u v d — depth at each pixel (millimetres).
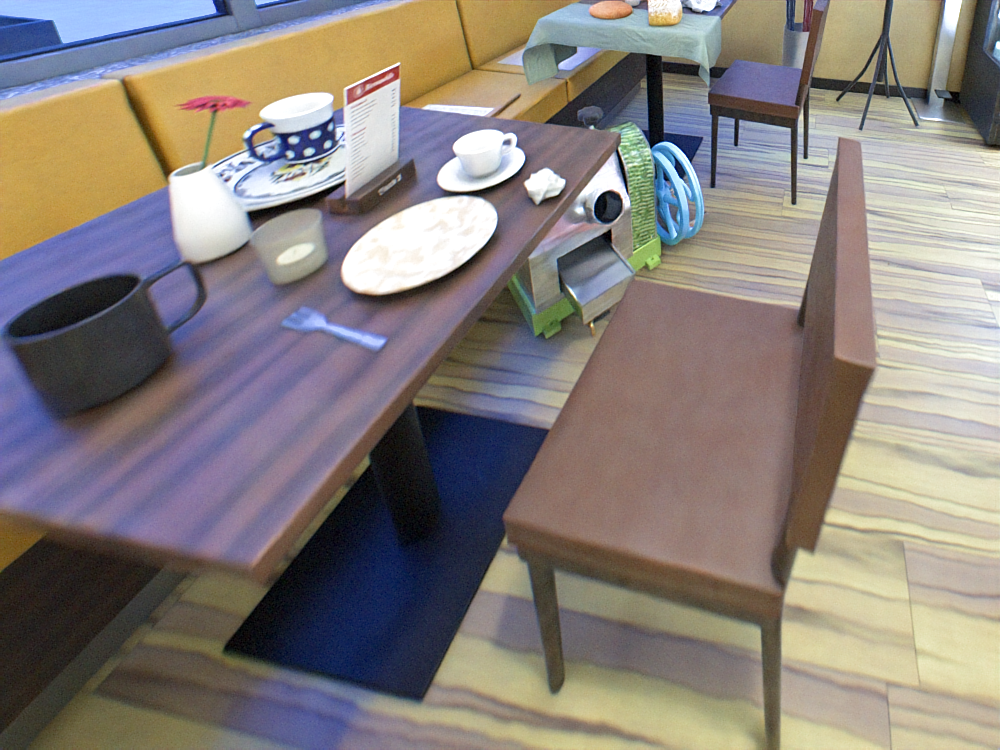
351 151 720
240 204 726
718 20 1930
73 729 715
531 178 800
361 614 833
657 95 2170
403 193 794
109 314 457
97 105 972
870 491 1061
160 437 445
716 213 1921
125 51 1165
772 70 2203
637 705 767
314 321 561
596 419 744
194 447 439
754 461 703
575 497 650
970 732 762
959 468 1115
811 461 492
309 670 774
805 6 2938
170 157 1083
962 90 3023
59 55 1064
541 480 665
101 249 646
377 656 791
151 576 795
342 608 839
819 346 563
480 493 1005
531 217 758
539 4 2463
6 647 649
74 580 707
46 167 910
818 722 763
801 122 2714
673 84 3107
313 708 746
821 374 513
